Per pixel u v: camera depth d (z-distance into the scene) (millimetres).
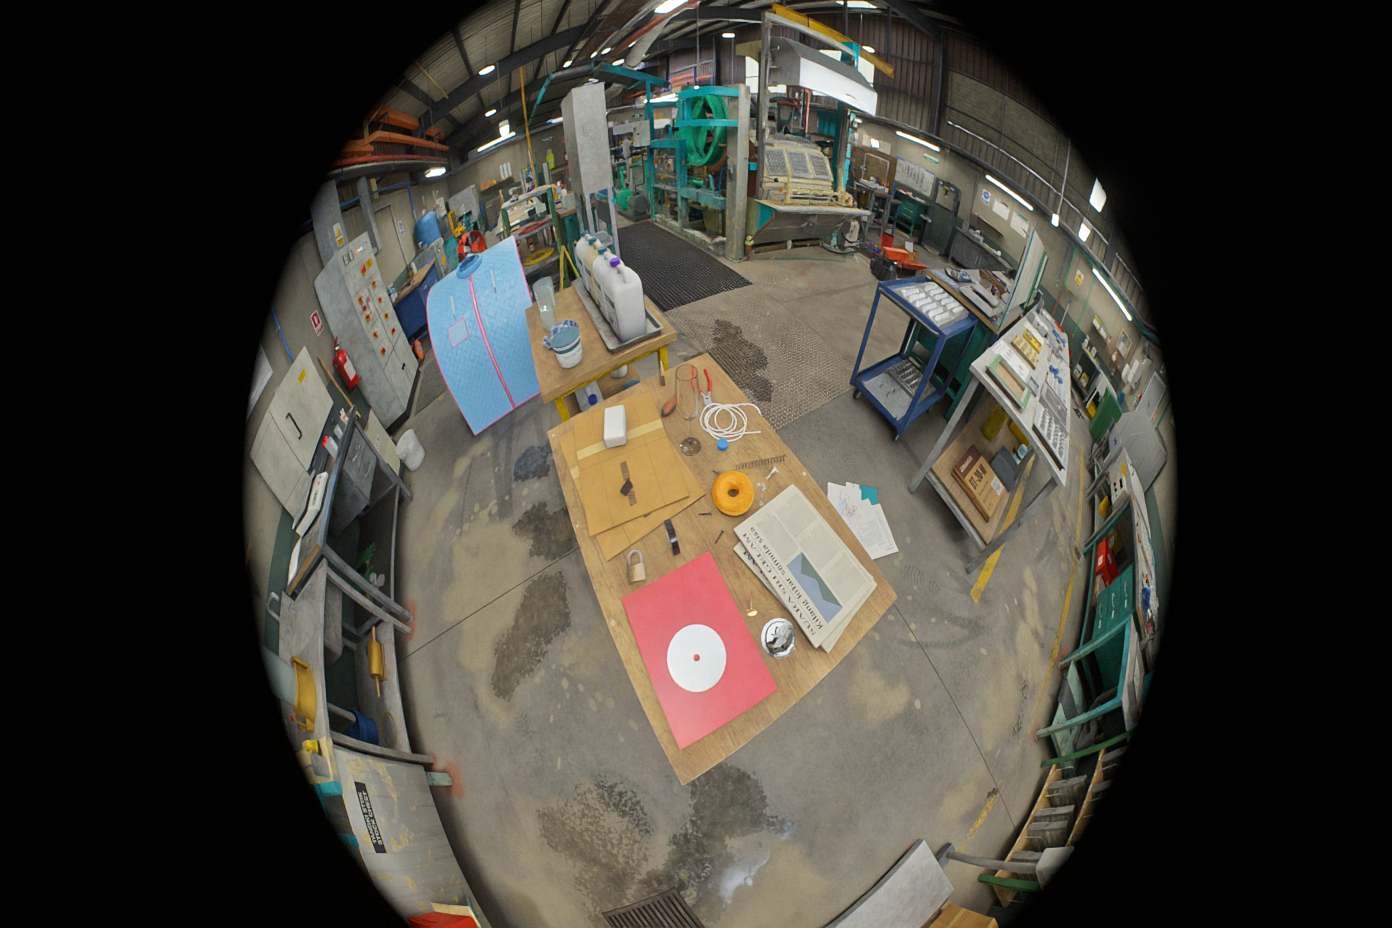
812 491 795
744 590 673
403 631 1195
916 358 2174
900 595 1447
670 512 760
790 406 2103
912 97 3191
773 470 809
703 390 978
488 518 1673
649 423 894
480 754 1014
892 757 1054
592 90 1276
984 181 3070
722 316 2684
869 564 694
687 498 779
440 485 1801
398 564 1469
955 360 1862
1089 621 938
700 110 2715
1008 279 2531
